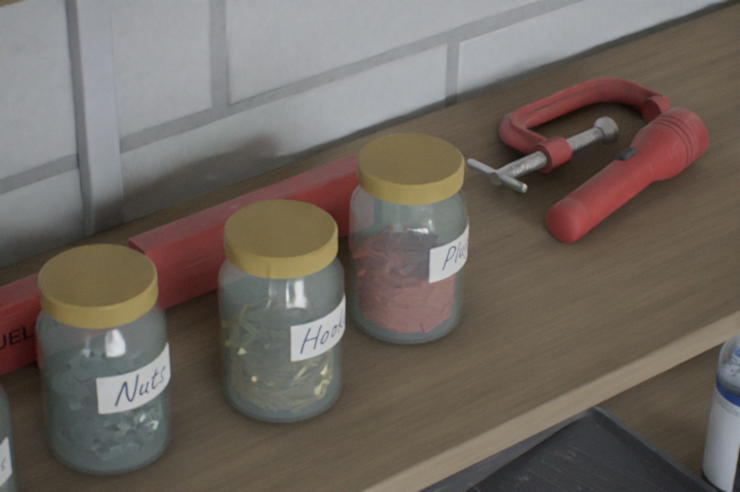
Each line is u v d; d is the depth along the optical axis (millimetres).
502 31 1540
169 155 1380
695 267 1320
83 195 1341
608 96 1509
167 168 1385
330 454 1141
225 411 1175
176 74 1349
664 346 1240
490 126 1485
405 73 1492
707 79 1558
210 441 1150
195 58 1353
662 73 1565
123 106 1333
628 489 1649
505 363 1221
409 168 1186
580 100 1497
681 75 1563
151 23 1314
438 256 1197
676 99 1527
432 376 1209
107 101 1299
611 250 1337
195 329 1248
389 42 1465
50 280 1075
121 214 1355
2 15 1235
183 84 1358
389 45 1466
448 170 1185
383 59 1472
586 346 1239
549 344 1240
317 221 1132
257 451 1142
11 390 1189
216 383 1199
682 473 1648
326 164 1330
